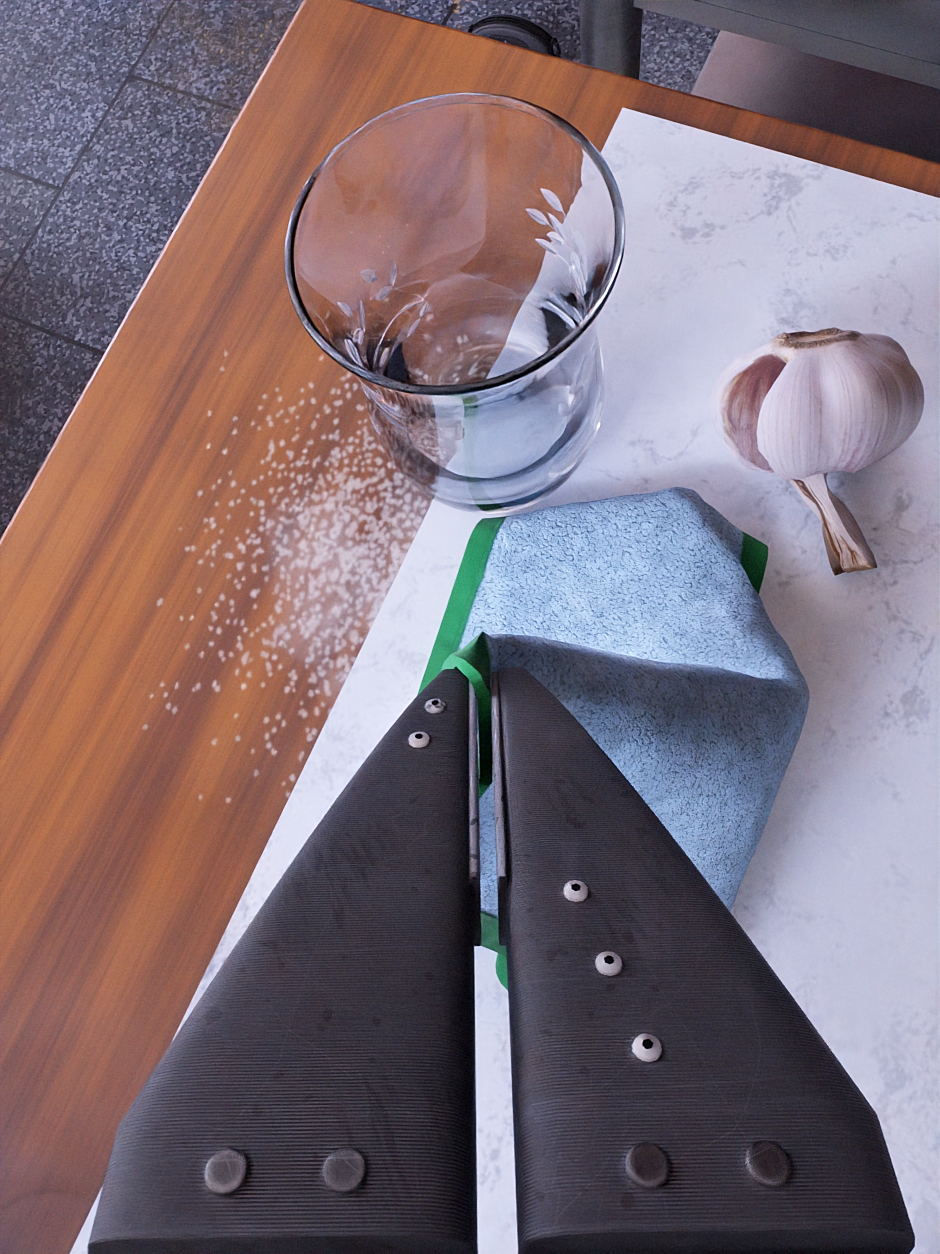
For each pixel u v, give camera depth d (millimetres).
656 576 303
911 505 307
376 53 378
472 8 1395
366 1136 105
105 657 333
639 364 330
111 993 306
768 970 121
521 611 311
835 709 296
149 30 1461
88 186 1407
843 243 331
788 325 327
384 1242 99
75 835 320
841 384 266
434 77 372
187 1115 107
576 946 123
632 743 210
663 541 301
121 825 319
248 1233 98
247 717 322
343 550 331
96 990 307
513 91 366
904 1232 98
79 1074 302
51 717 331
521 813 142
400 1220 99
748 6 410
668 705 218
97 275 1370
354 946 124
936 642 297
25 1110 301
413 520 331
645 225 342
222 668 327
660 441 323
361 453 339
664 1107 106
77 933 312
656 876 132
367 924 127
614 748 208
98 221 1391
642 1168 101
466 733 157
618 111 358
